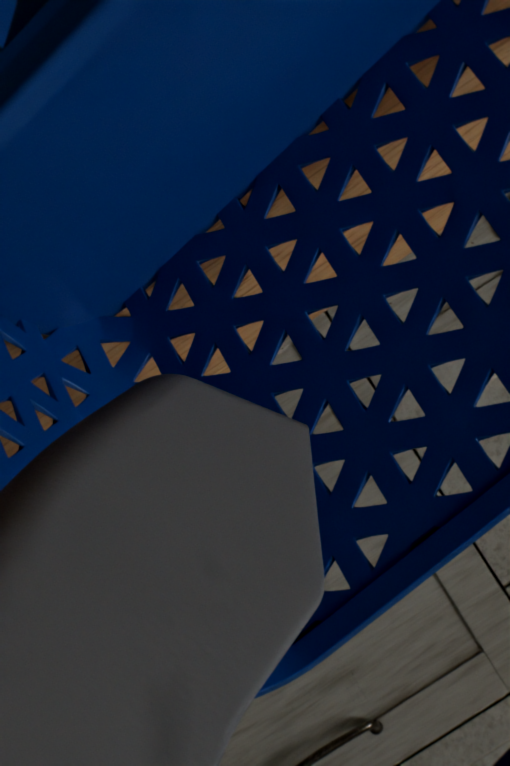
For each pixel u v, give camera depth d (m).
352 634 0.360
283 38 0.354
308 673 1.895
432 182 0.364
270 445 0.123
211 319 0.392
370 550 1.920
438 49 0.368
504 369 0.348
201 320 0.394
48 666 0.088
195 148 0.370
